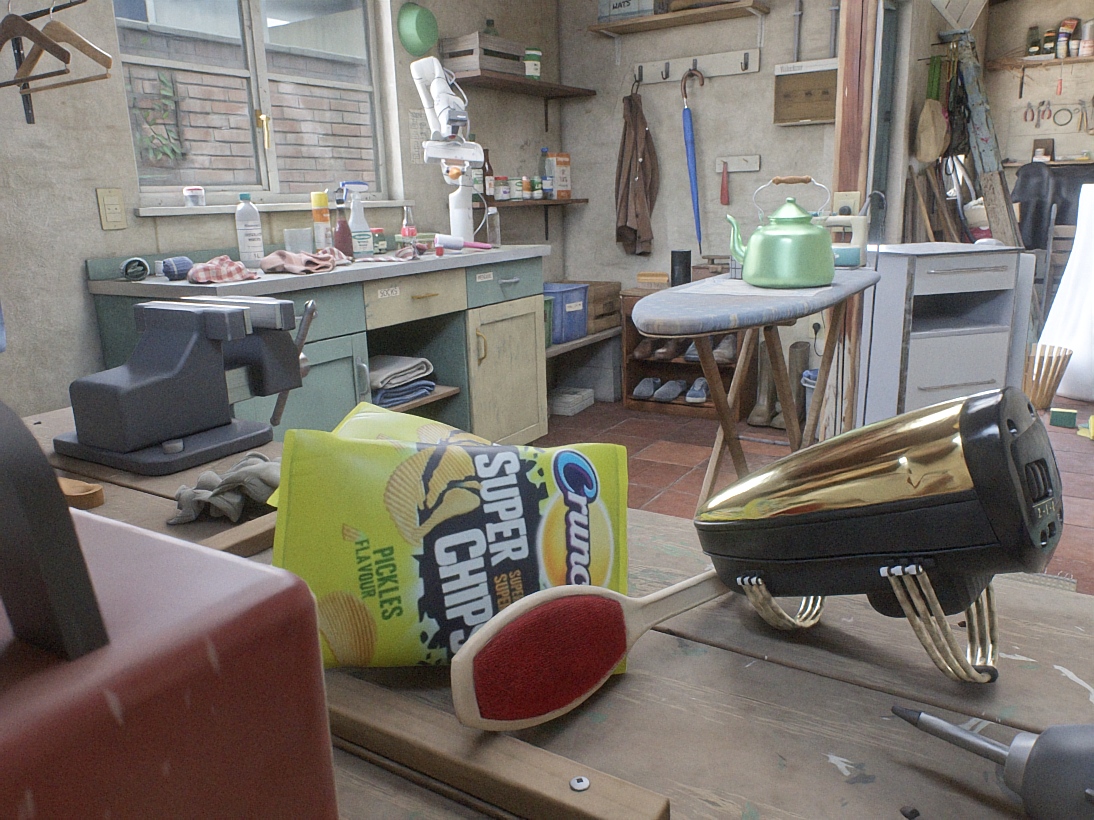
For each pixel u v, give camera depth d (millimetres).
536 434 3507
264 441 760
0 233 2205
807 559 364
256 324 790
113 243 2467
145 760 140
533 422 3490
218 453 719
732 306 1573
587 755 324
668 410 4204
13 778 121
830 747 324
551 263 4543
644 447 3679
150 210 2523
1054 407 4111
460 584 359
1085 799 240
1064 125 7212
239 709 156
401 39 3386
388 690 348
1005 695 354
